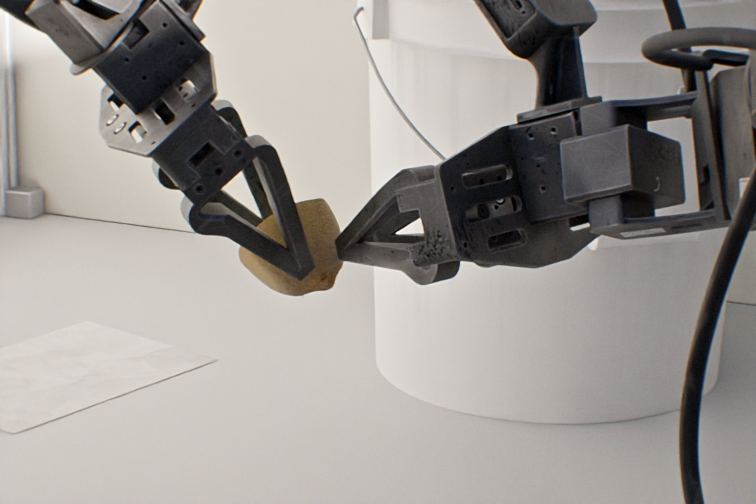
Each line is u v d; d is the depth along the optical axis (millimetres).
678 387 1416
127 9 909
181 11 906
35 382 1453
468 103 1336
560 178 856
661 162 834
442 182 821
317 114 1785
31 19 905
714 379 1469
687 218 814
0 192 1904
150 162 1865
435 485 1278
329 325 1599
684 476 625
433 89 1351
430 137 1364
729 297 1679
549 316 1364
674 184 840
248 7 1784
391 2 1370
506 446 1347
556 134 854
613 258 1354
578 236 901
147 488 1265
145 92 912
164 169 864
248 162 897
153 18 903
